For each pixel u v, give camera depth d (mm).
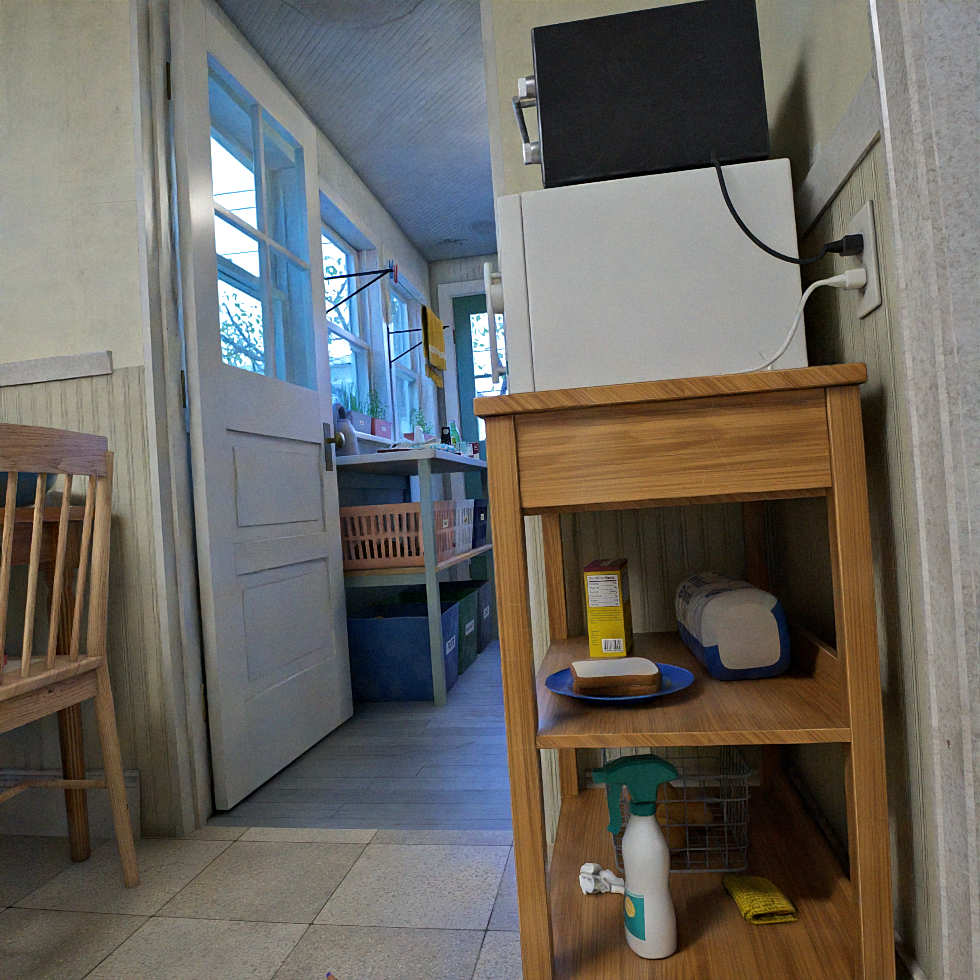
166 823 1650
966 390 627
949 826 675
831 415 796
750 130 935
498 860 1448
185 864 1509
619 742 835
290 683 2112
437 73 2713
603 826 1274
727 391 805
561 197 946
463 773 1939
